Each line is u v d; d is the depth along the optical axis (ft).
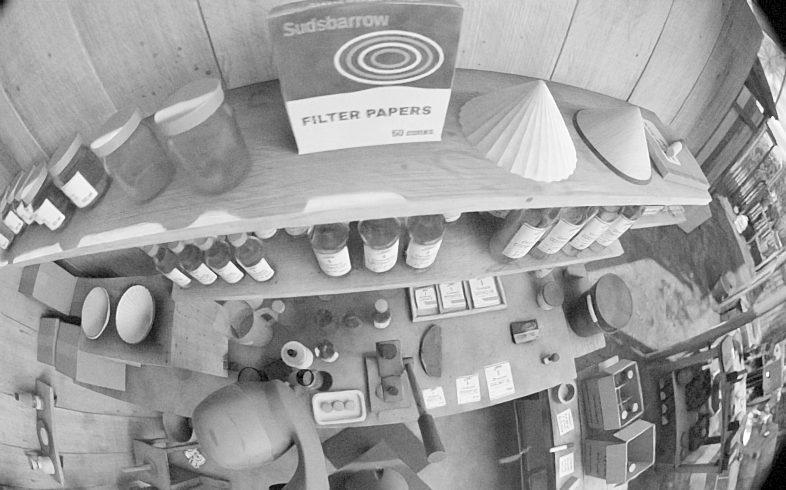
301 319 3.194
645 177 0.971
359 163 0.957
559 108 1.194
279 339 3.076
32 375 1.495
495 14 1.015
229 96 1.211
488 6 0.978
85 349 1.750
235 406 0.986
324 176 0.931
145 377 2.692
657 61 1.006
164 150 1.043
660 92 1.234
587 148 1.056
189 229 0.850
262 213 0.865
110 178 0.987
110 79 0.897
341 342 3.082
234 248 2.104
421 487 2.718
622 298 2.654
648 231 7.340
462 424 5.080
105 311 2.053
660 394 4.732
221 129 1.079
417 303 3.230
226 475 4.314
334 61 0.683
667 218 2.068
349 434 4.976
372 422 2.672
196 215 0.865
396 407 2.709
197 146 1.035
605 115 1.001
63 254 0.813
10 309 1.349
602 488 2.348
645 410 4.618
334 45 0.637
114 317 1.959
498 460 4.626
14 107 0.513
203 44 0.977
